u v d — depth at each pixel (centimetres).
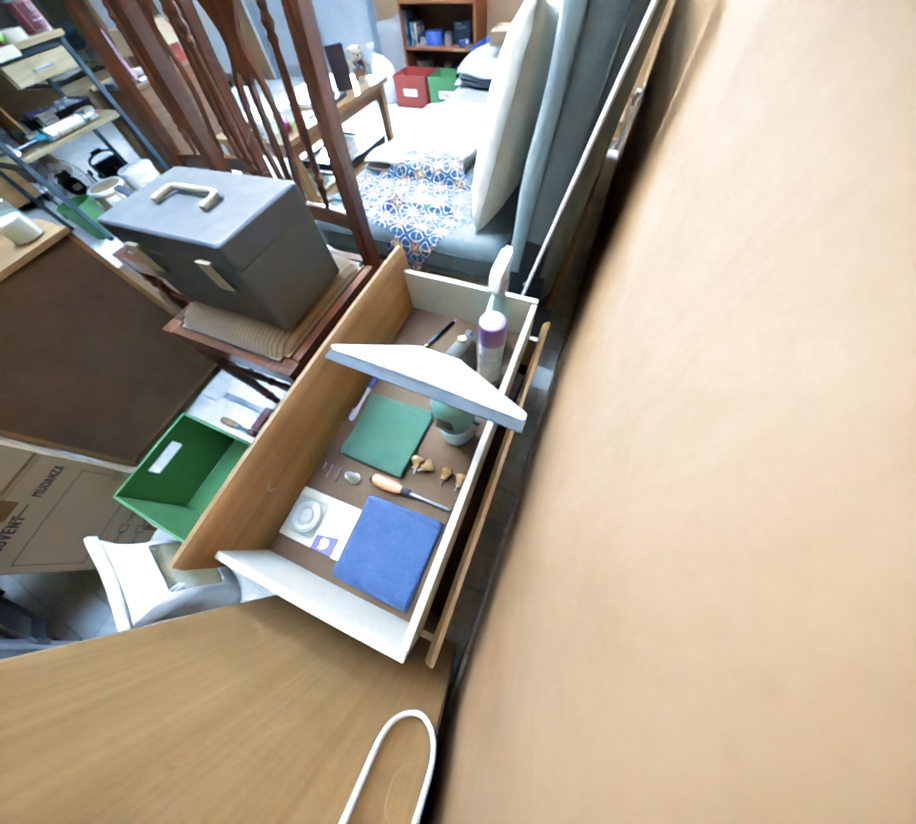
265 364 60.6
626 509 13.8
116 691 24.1
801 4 11.5
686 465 10.2
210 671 31.1
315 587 47.5
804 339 6.9
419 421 65.6
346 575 51.7
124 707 23.2
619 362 24.1
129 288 79.7
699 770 5.7
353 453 62.2
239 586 79.0
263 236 47.9
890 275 5.3
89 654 26.2
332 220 67.8
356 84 143.9
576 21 36.5
